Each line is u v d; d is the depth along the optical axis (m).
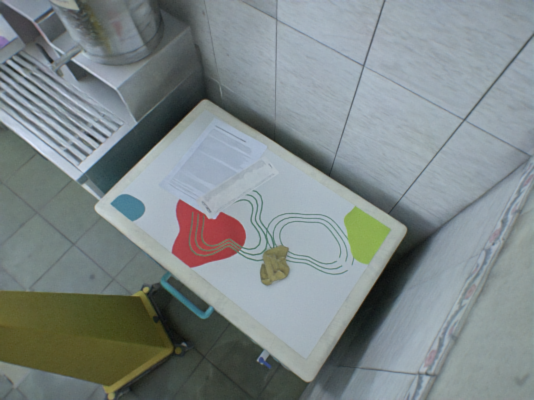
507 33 0.597
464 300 0.586
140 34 1.005
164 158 1.163
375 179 1.175
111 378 1.443
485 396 0.380
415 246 1.348
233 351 1.705
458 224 0.960
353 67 0.864
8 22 1.232
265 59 1.052
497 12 0.582
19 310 0.851
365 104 0.936
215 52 1.187
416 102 0.826
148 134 1.272
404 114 0.878
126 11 0.929
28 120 1.258
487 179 0.870
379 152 1.053
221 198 1.106
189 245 1.049
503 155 0.787
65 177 2.068
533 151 0.733
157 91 1.179
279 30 0.924
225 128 1.208
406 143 0.952
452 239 0.919
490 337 0.446
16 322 0.817
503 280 0.511
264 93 1.194
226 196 1.109
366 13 0.731
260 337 0.952
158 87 1.172
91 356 1.166
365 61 0.831
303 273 1.017
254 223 1.076
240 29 1.017
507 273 0.513
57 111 1.273
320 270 1.020
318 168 1.356
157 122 1.275
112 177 1.243
